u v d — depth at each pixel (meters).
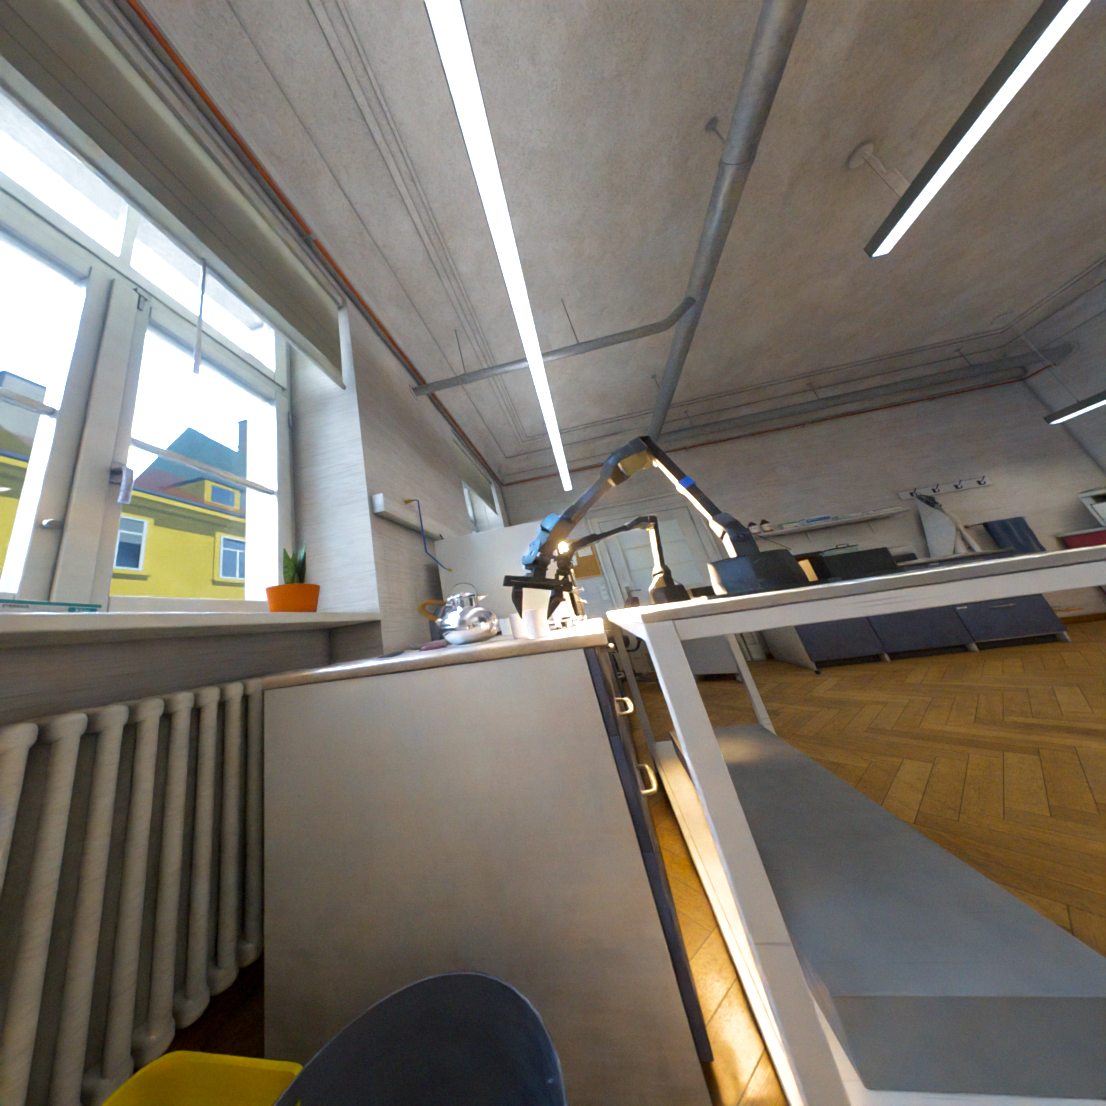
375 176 1.401
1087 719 1.230
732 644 1.340
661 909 0.466
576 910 0.482
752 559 0.523
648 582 3.450
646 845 0.487
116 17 0.829
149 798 0.528
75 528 0.693
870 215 1.842
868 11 1.171
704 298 1.866
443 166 1.401
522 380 2.704
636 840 0.490
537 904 0.492
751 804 0.722
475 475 3.153
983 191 1.804
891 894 0.477
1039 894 0.636
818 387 3.417
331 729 0.619
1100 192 1.900
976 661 2.100
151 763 0.541
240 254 1.045
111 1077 0.426
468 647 0.697
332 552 1.226
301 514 1.299
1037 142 1.621
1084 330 2.821
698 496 0.613
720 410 3.565
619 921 0.469
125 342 0.883
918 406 3.377
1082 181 1.827
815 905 0.477
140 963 0.499
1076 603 2.749
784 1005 0.268
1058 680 1.621
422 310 2.004
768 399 3.497
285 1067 0.341
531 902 0.494
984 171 1.711
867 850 0.558
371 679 0.629
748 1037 0.493
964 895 0.460
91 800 0.479
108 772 0.496
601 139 1.390
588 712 0.545
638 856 0.484
